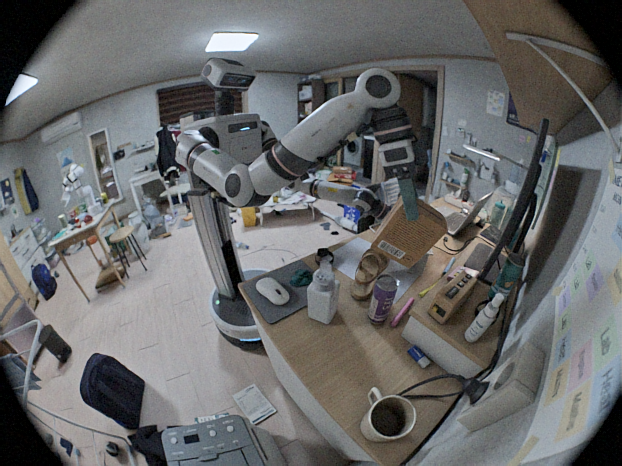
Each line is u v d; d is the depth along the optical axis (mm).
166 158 2246
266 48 2011
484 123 1718
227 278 1081
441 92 1964
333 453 634
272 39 1722
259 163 356
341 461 595
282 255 1988
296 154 326
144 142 2598
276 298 549
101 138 1949
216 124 570
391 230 380
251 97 3405
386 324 505
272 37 1660
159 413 671
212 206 901
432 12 828
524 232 385
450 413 281
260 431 542
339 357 431
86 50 484
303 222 2541
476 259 533
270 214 2735
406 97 2741
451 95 1892
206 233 927
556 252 233
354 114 273
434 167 2526
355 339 472
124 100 1988
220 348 1133
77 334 883
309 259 743
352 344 460
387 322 510
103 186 2304
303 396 541
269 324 509
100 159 2086
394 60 2242
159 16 649
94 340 912
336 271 689
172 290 1523
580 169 173
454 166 2289
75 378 581
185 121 667
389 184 969
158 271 1715
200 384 899
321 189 795
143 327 1154
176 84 2447
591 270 90
